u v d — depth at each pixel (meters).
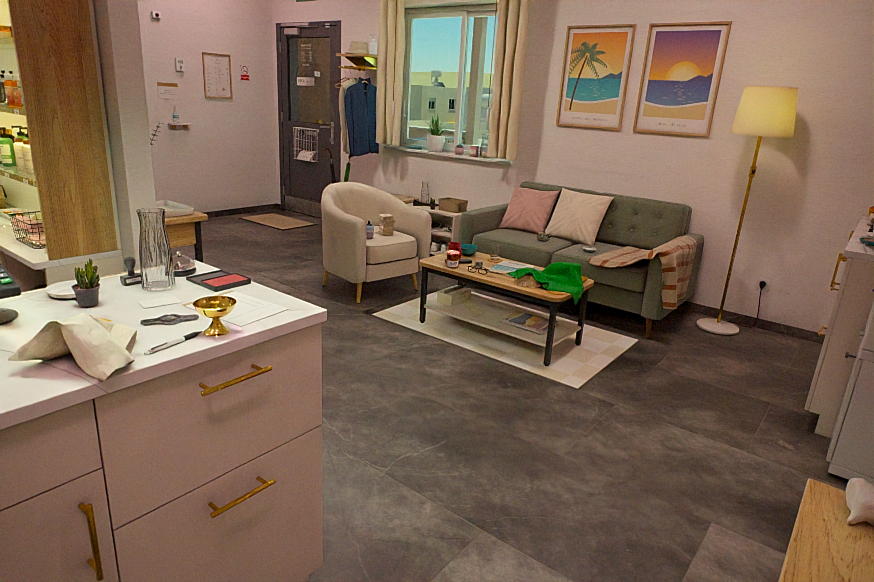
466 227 4.422
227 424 1.298
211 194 6.440
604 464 2.419
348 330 3.633
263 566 1.497
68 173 2.455
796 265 3.858
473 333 3.683
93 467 1.077
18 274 2.829
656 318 3.668
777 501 2.249
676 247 3.656
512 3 4.456
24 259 2.495
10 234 2.846
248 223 6.327
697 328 4.006
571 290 3.235
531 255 4.122
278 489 1.473
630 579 1.836
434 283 4.649
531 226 4.497
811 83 3.599
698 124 4.038
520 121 4.880
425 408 2.774
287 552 1.557
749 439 2.669
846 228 3.646
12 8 2.176
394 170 5.862
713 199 4.086
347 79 5.568
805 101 3.637
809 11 3.529
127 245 2.685
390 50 5.291
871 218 3.306
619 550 1.954
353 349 3.368
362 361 3.223
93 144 2.504
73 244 2.536
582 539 1.993
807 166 3.703
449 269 3.525
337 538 1.935
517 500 2.170
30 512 1.007
